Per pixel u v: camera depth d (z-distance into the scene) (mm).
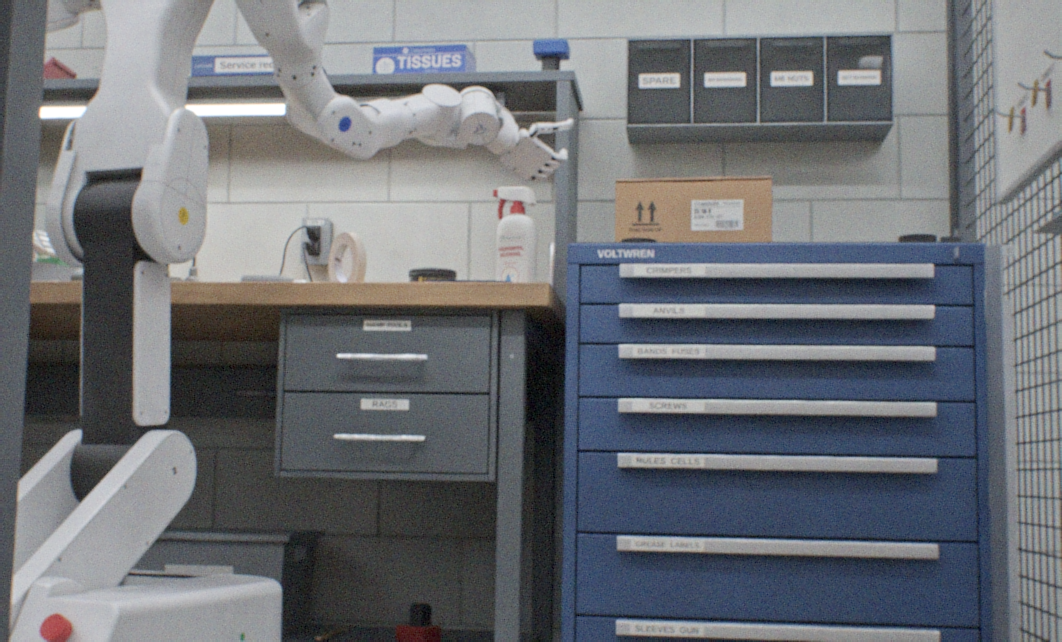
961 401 2641
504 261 2996
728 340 2569
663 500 2549
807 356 2515
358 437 2574
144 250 2280
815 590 2497
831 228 3285
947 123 3280
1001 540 2432
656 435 2565
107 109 2336
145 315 2281
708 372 2567
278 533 3252
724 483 2539
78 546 2045
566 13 3428
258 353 3422
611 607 2538
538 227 3372
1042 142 2152
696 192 2755
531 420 3232
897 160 3284
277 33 2351
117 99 2334
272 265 3444
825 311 2520
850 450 2518
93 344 2283
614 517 2557
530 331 2713
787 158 3317
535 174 2858
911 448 2506
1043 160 2129
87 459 2261
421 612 2936
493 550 3293
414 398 2614
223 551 2989
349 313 2652
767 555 2514
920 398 2514
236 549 2985
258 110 3259
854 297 2550
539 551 3173
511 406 2600
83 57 3574
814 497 2516
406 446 2605
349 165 3451
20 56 951
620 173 3363
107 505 2111
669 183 2768
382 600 3311
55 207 2290
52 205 2293
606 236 3349
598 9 3419
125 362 2260
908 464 2470
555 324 2883
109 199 2271
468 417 2597
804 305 2527
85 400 2284
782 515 2520
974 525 2476
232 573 2983
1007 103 2390
